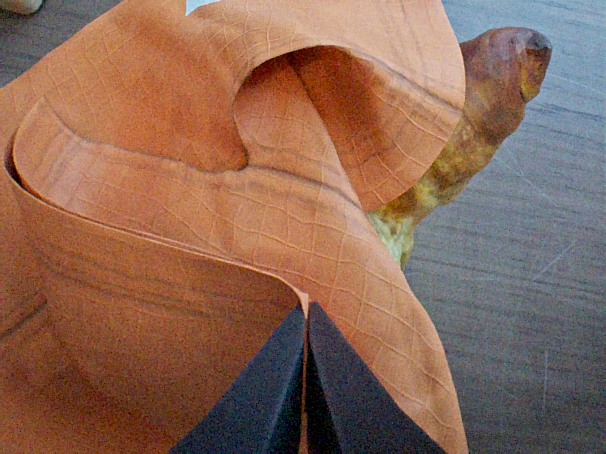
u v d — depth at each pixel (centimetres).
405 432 6.8
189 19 15.7
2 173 16.8
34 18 19.7
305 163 13.0
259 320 11.8
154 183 15.0
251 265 12.6
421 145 12.8
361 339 11.8
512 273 19.3
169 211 14.2
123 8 18.2
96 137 17.0
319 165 12.9
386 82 12.3
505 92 13.3
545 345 18.7
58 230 12.6
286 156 13.3
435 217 19.5
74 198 15.3
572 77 22.2
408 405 11.4
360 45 12.8
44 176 15.0
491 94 13.3
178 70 15.5
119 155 16.2
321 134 13.3
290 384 8.0
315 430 8.3
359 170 13.3
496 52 13.4
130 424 15.5
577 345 18.8
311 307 10.4
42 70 17.8
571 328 19.0
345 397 7.5
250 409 7.2
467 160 13.2
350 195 12.7
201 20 15.3
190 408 13.0
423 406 11.5
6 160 13.9
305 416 12.3
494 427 17.6
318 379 8.2
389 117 12.5
